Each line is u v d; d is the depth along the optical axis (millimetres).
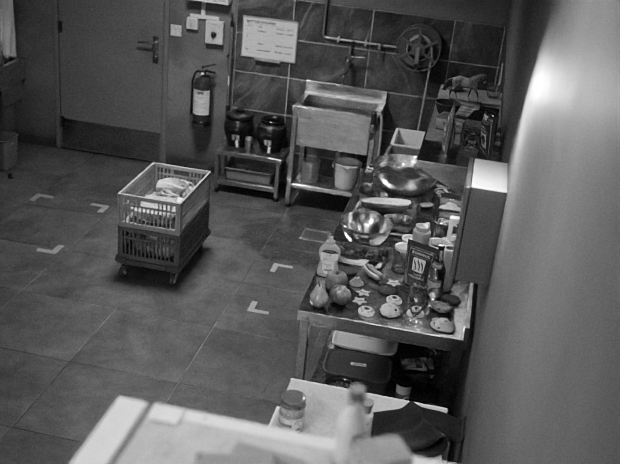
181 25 6976
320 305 3664
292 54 6864
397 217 4500
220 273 5764
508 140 3438
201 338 5018
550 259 1451
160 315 5208
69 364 4664
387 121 6929
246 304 5422
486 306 3006
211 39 6915
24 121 7592
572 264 1197
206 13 6897
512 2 6063
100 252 5880
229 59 6944
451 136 3836
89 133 7511
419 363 4560
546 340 1328
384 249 4169
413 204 4759
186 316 5225
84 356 4745
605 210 1014
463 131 3899
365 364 4269
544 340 1351
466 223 3000
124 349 4843
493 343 2393
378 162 5116
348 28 6708
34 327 4963
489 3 6439
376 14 6625
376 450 1321
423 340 3594
